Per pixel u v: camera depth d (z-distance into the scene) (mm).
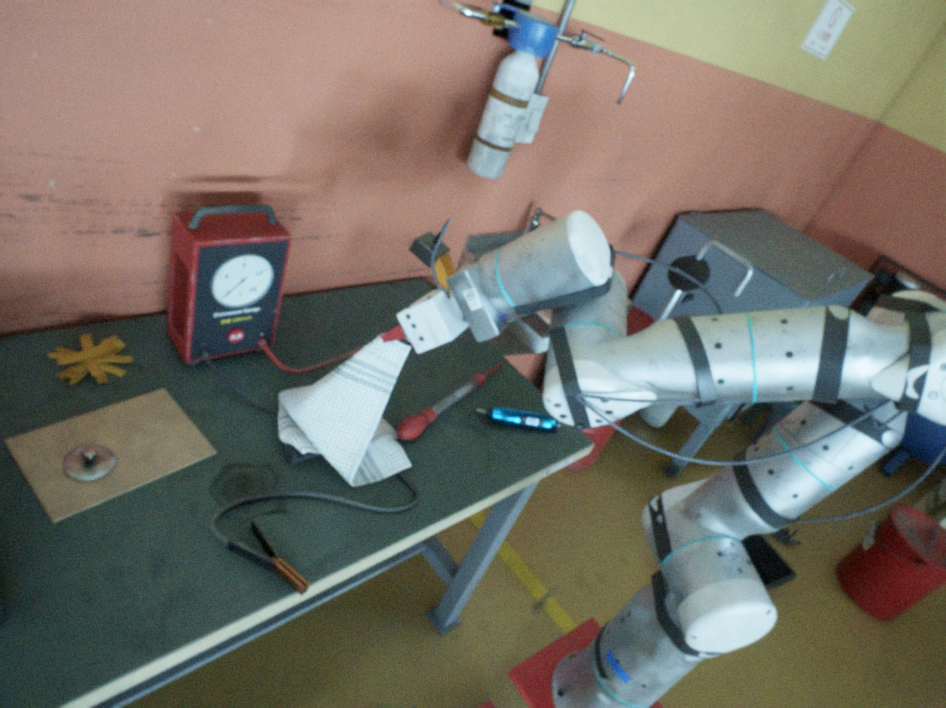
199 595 764
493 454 1157
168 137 974
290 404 1016
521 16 1190
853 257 3599
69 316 1056
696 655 780
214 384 1062
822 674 1996
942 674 2171
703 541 789
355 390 969
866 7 2340
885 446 683
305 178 1194
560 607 1876
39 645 658
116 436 905
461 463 1109
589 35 1448
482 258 790
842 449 694
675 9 1595
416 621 1686
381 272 1512
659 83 1762
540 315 1507
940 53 3114
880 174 3419
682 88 1857
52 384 945
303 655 1511
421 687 1544
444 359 1350
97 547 768
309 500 936
